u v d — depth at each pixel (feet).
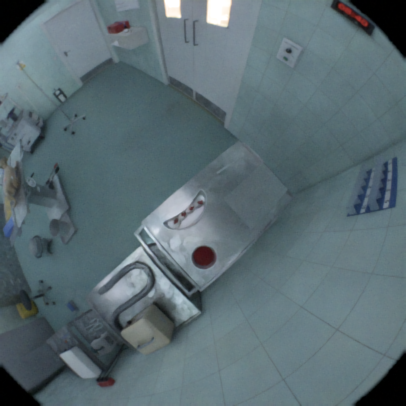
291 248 2.652
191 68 4.573
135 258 3.230
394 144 1.029
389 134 1.051
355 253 1.139
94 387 1.258
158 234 2.364
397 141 0.921
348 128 1.973
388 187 1.011
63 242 4.996
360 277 0.851
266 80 2.865
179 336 2.612
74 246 5.190
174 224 2.302
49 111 6.351
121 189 5.611
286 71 2.229
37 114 5.366
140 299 2.965
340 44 0.711
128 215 5.437
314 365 0.509
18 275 4.163
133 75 6.921
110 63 7.245
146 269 3.054
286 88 2.623
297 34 1.212
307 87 2.155
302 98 2.491
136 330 2.189
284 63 2.083
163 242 2.343
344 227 1.650
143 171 5.733
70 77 5.675
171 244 2.338
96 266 5.074
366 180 1.659
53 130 6.350
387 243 0.714
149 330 2.199
